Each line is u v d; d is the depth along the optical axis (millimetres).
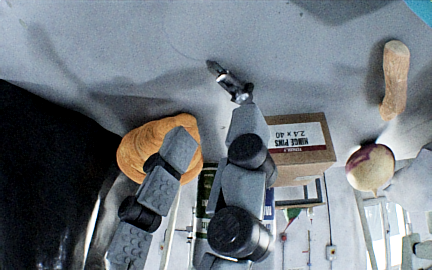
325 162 133
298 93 136
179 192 2120
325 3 67
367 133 189
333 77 114
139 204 67
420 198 138
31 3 56
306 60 104
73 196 146
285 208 1433
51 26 75
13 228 85
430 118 136
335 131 190
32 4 57
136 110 173
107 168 211
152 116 183
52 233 112
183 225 2049
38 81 122
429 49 65
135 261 54
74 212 141
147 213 68
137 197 72
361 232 1542
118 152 188
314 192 1946
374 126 171
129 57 109
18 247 80
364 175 196
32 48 87
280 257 1656
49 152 139
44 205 118
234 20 85
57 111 163
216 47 103
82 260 127
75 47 95
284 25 84
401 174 170
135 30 90
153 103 161
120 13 78
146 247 62
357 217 1648
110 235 232
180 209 2161
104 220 220
